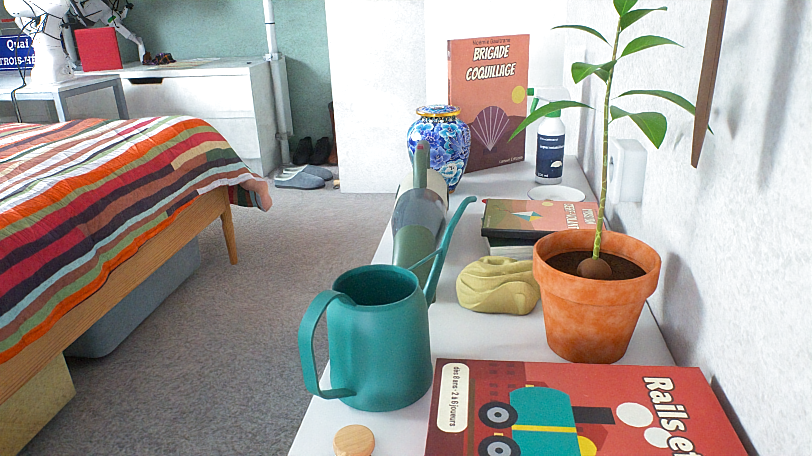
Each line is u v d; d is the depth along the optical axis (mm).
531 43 2171
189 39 3142
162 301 1664
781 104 401
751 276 445
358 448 474
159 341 1530
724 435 434
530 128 2303
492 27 2155
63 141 1498
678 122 630
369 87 2411
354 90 2425
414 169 896
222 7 3046
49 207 1093
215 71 2629
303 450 516
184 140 1589
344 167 2572
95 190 1222
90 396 1318
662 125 604
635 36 822
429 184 916
